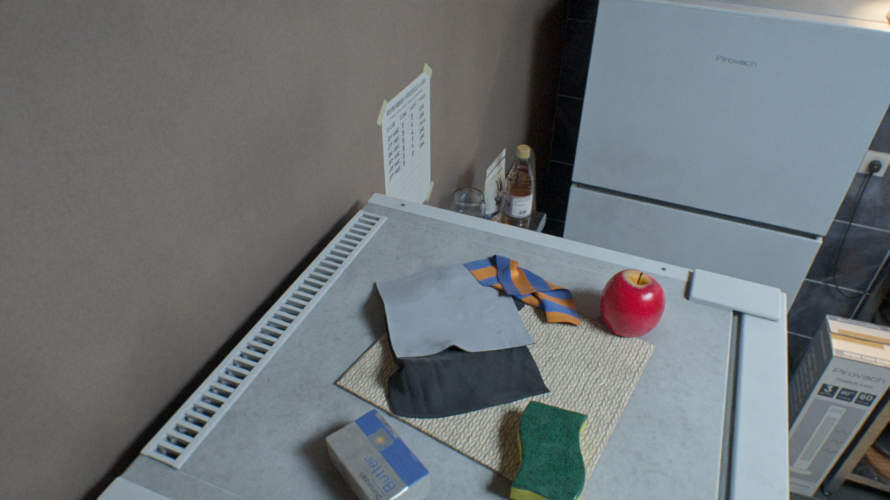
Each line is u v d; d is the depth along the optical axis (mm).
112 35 561
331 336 806
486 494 641
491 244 959
